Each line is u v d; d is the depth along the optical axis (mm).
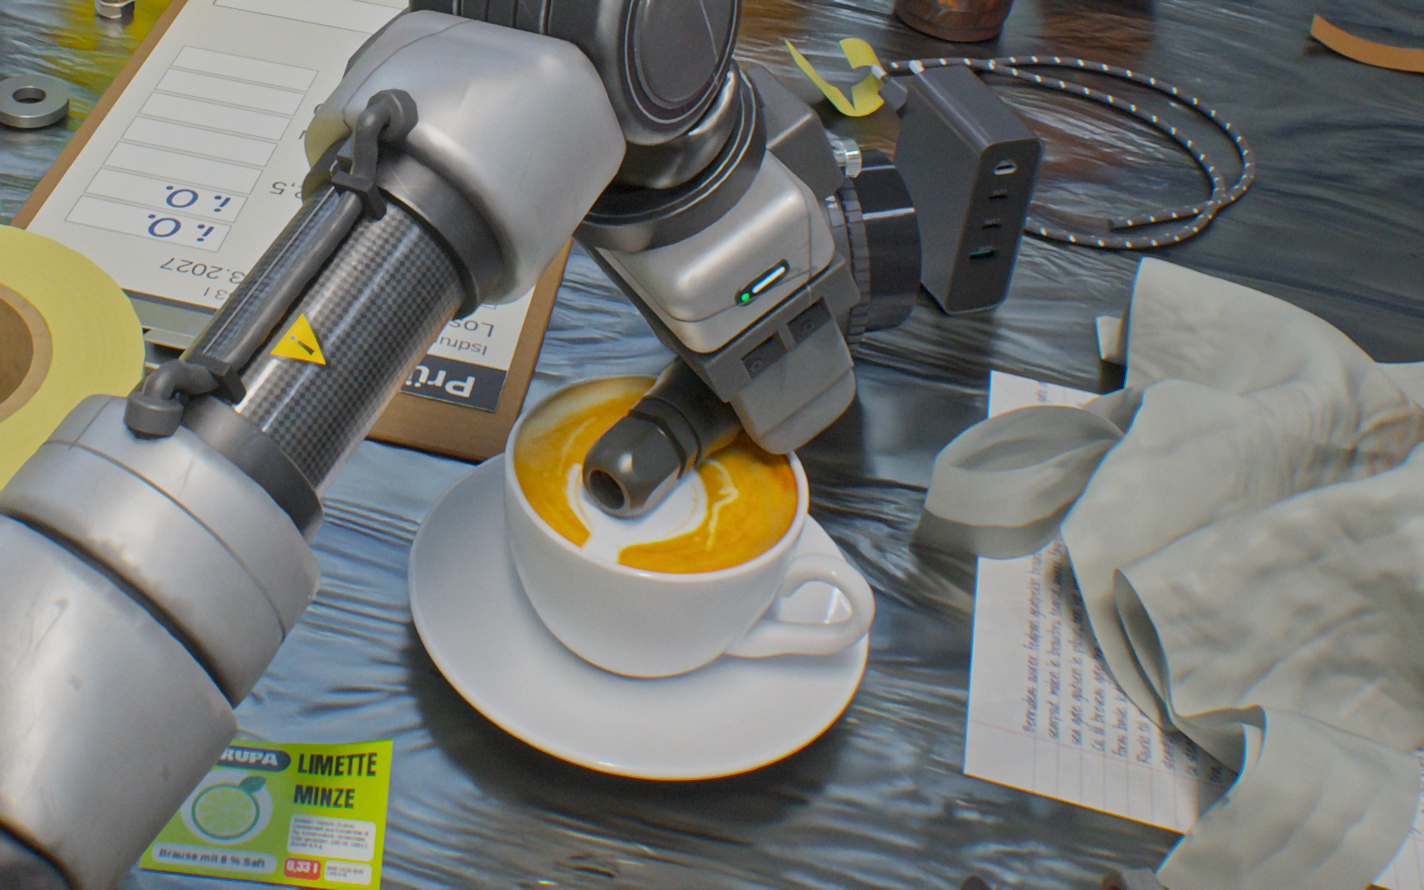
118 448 466
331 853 617
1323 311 885
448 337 827
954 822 642
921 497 769
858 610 648
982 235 849
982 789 654
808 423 666
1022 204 847
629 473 637
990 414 812
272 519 465
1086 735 674
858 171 753
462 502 728
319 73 995
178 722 441
